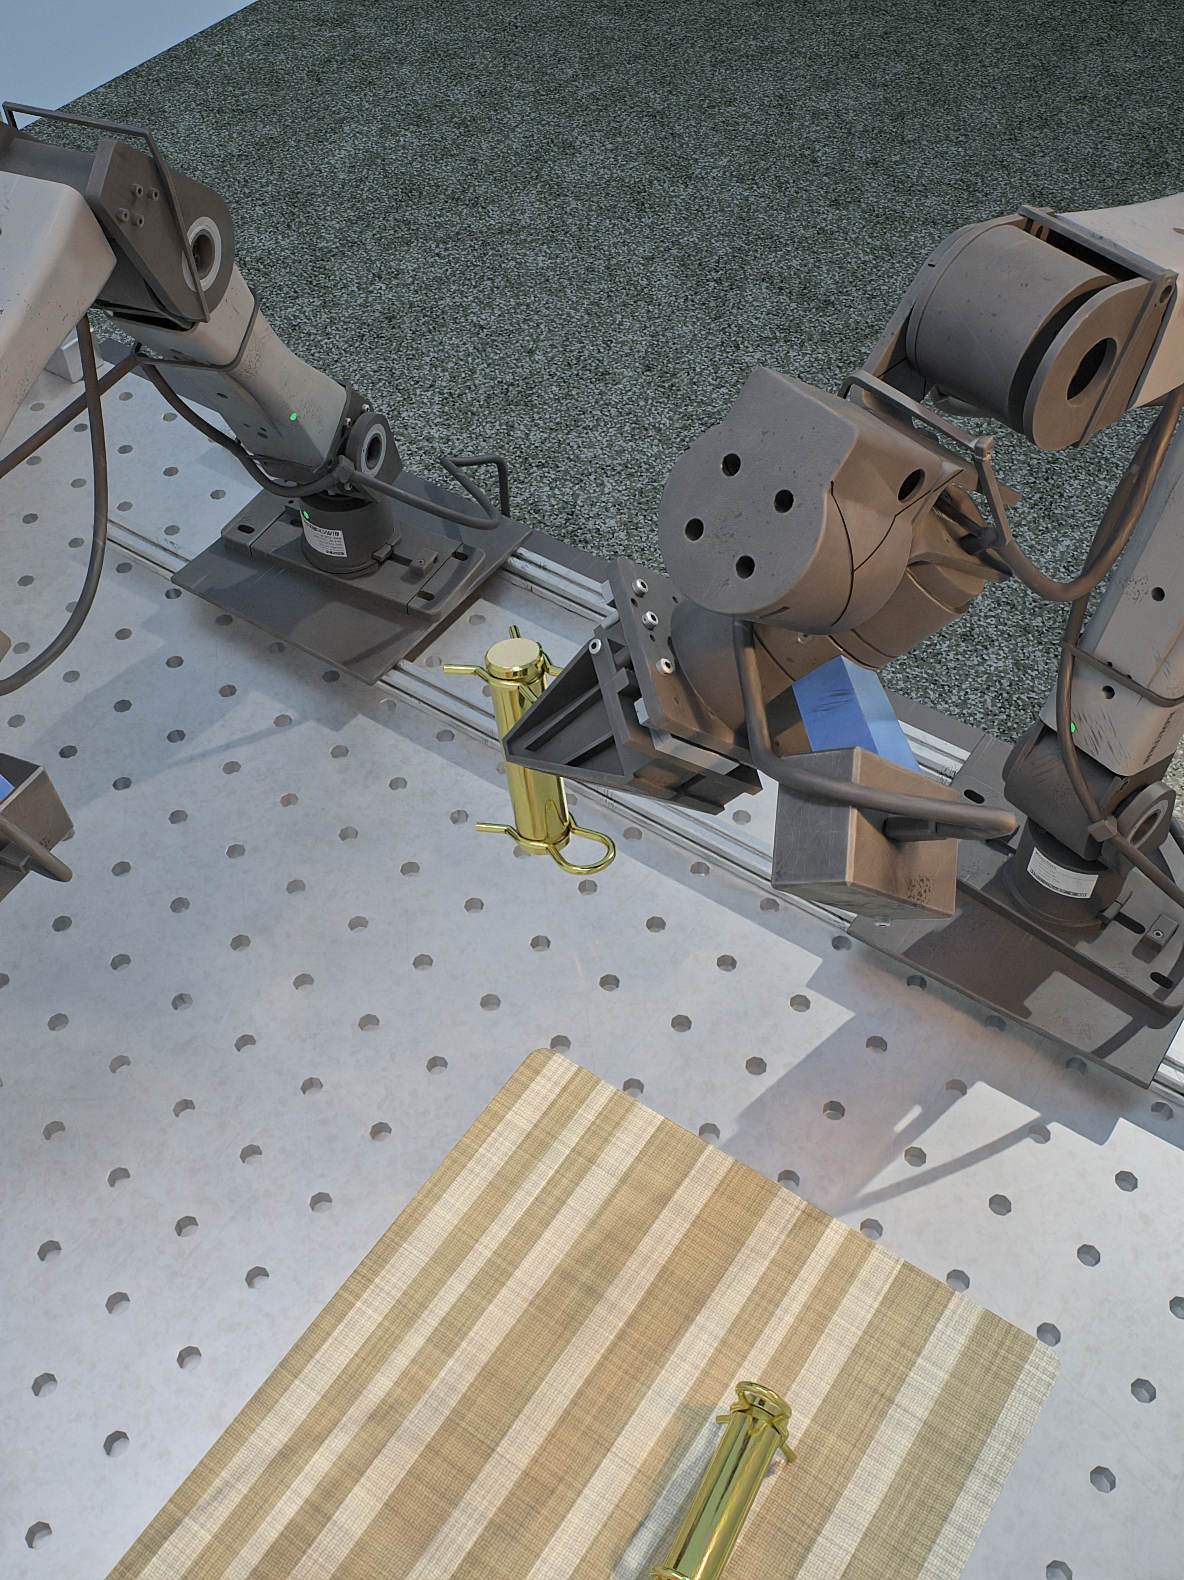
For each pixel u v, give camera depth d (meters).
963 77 3.284
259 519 1.178
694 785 0.601
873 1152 0.883
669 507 0.495
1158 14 3.459
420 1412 0.792
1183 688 0.786
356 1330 0.820
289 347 2.696
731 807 1.043
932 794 0.541
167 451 1.289
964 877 0.959
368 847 1.025
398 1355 0.811
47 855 0.780
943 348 0.524
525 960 0.967
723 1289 0.832
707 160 3.080
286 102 3.246
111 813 1.045
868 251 2.868
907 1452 0.778
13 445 1.296
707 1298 0.829
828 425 0.462
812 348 2.678
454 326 2.731
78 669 1.131
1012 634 2.234
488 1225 0.856
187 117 3.210
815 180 3.028
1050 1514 0.760
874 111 3.197
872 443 0.464
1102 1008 0.910
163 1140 0.892
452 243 2.899
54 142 3.151
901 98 3.230
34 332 0.714
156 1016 0.945
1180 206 0.581
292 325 2.738
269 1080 0.916
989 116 3.179
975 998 0.919
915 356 0.538
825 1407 0.792
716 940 0.975
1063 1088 0.907
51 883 1.009
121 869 1.025
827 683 0.551
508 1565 0.747
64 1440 0.787
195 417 0.980
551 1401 0.795
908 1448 0.779
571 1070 0.916
